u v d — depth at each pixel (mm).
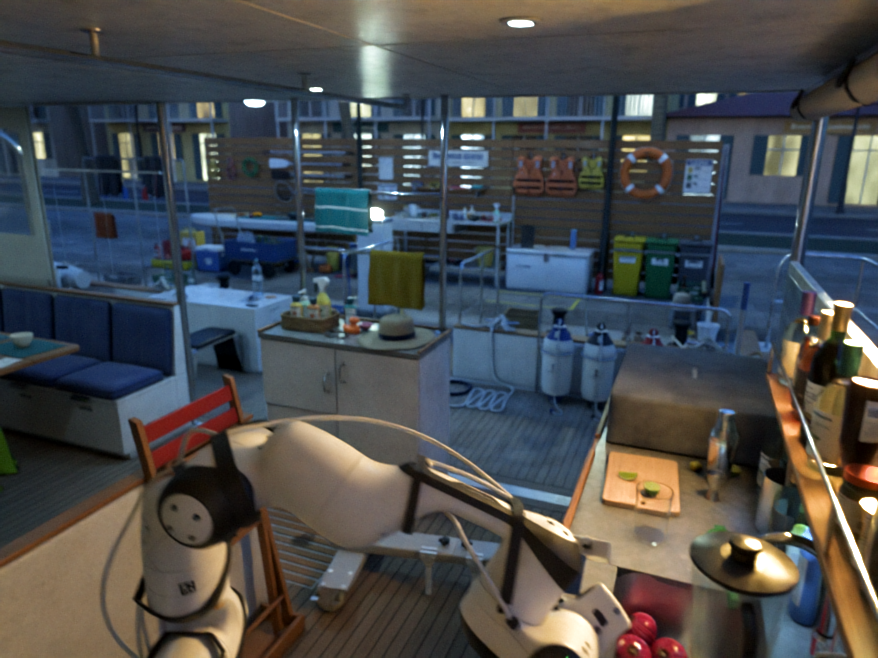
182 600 851
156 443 4003
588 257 8170
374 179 9723
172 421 1983
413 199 9571
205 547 758
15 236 4415
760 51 1636
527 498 3459
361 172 9653
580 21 1285
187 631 923
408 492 769
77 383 3784
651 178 8274
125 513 1850
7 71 2296
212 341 4876
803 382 1389
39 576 1611
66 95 3381
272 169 10344
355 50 1703
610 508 1690
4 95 3435
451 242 9522
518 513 777
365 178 9774
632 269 8201
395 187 9622
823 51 1623
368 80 2450
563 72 2125
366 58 1851
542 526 776
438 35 1463
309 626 2515
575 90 2751
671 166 8079
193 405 2067
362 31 1425
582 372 4623
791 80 2275
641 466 1885
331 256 9692
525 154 8790
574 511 1658
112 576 1830
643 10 1178
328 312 3413
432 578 2806
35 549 1598
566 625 757
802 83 2368
